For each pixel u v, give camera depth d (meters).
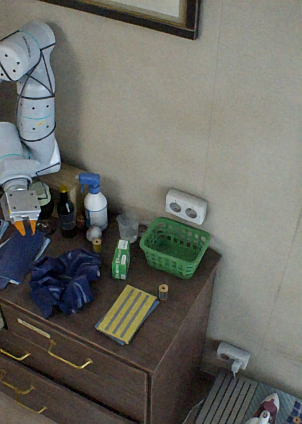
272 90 1.294
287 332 1.844
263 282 1.739
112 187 1.791
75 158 1.786
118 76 1.487
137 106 1.523
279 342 1.900
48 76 1.441
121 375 1.512
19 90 1.468
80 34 1.455
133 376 1.481
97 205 1.707
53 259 1.621
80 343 1.507
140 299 1.583
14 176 1.472
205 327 1.995
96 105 1.593
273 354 1.962
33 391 1.881
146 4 1.287
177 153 1.565
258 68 1.275
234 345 2.039
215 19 1.246
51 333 1.552
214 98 1.387
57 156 1.654
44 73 1.455
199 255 1.597
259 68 1.273
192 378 2.143
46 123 1.540
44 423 2.129
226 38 1.264
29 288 1.613
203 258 1.719
